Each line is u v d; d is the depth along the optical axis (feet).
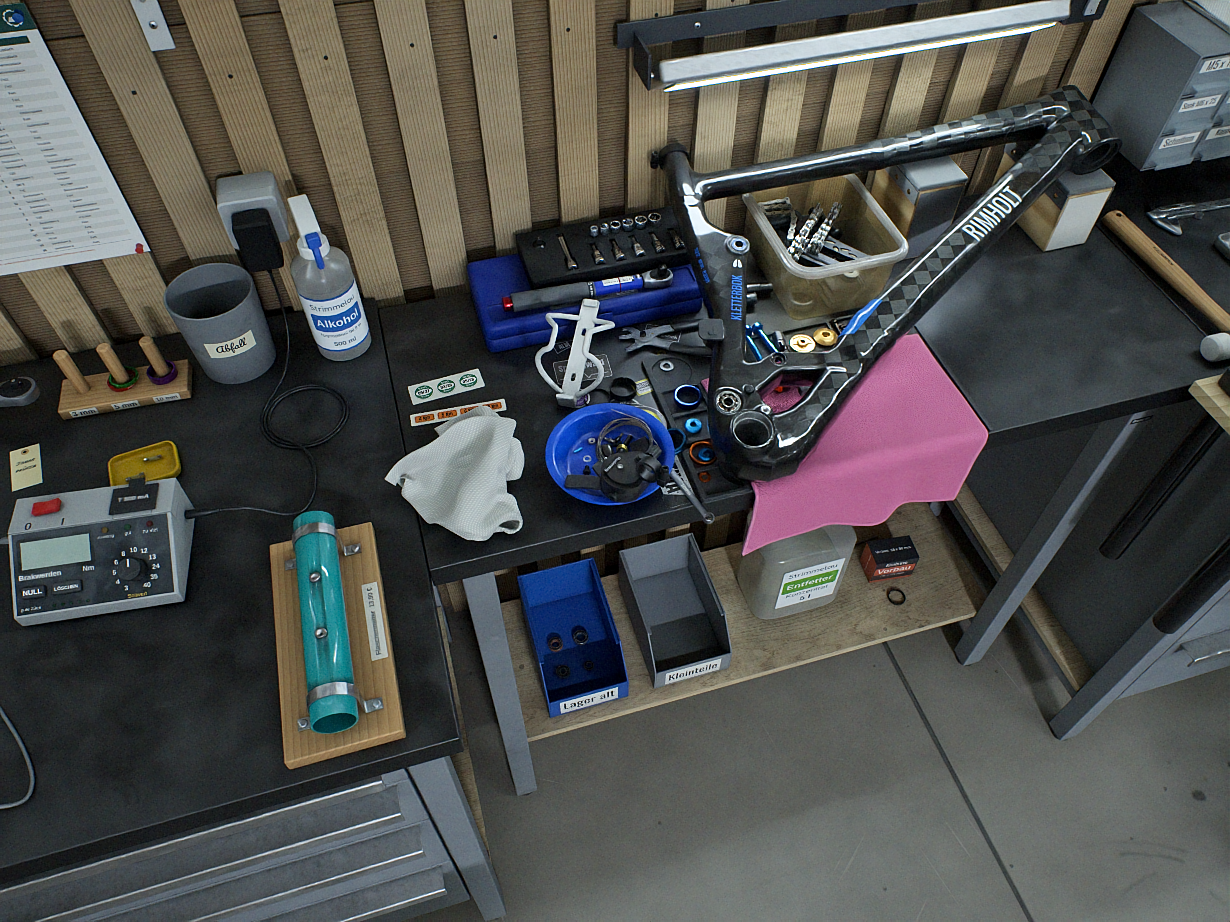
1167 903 5.389
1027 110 4.090
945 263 3.673
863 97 4.113
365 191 3.758
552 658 5.713
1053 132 4.029
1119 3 4.130
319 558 3.021
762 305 4.128
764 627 5.864
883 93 4.203
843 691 6.189
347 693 2.744
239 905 3.585
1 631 3.116
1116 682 5.263
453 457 3.435
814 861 5.519
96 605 3.094
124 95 3.214
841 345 3.497
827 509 3.714
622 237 4.069
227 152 3.521
